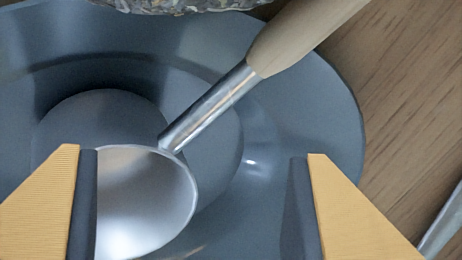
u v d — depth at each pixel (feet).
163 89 1.061
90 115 0.993
